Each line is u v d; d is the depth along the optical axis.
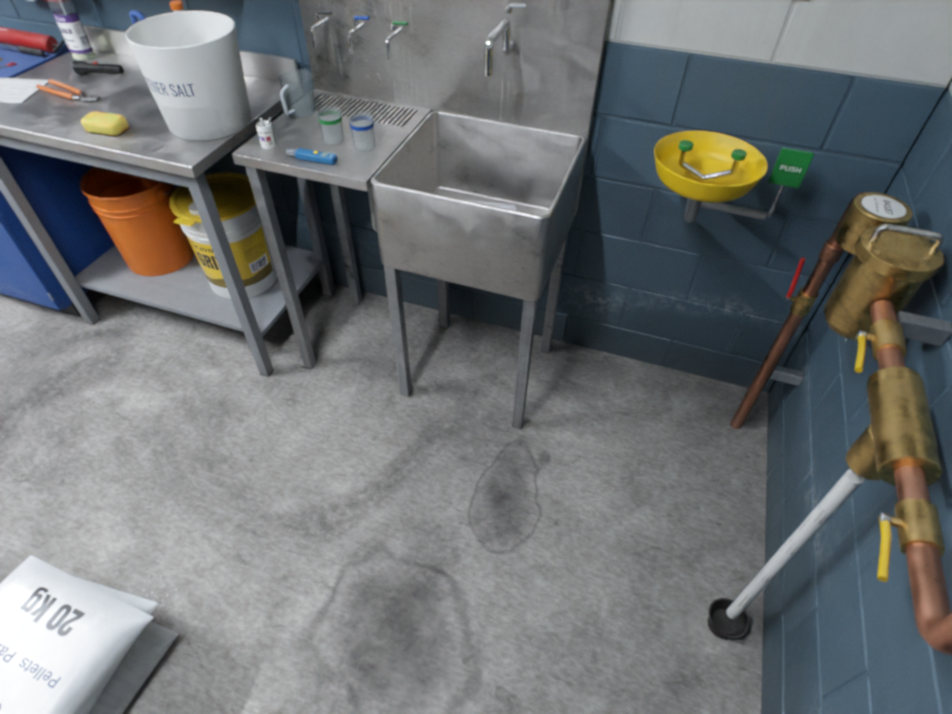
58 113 1.835
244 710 1.541
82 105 1.873
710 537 1.882
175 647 1.643
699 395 2.275
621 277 2.141
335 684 1.585
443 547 1.849
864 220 1.321
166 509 1.925
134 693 1.529
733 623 1.676
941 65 1.413
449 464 2.053
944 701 0.891
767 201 1.776
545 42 1.634
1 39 2.160
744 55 1.534
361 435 2.130
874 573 1.181
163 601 1.727
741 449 2.109
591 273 2.173
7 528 1.874
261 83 1.999
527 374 1.940
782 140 1.644
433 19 1.691
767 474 2.029
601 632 1.683
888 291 1.176
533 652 1.645
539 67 1.686
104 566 1.795
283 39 1.934
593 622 1.701
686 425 2.178
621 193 1.915
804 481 1.688
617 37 1.606
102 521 1.894
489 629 1.685
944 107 1.425
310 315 2.548
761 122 1.630
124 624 1.416
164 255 2.350
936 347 1.176
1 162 1.982
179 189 2.143
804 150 1.645
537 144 1.837
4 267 2.323
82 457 2.054
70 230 2.370
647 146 1.780
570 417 2.196
